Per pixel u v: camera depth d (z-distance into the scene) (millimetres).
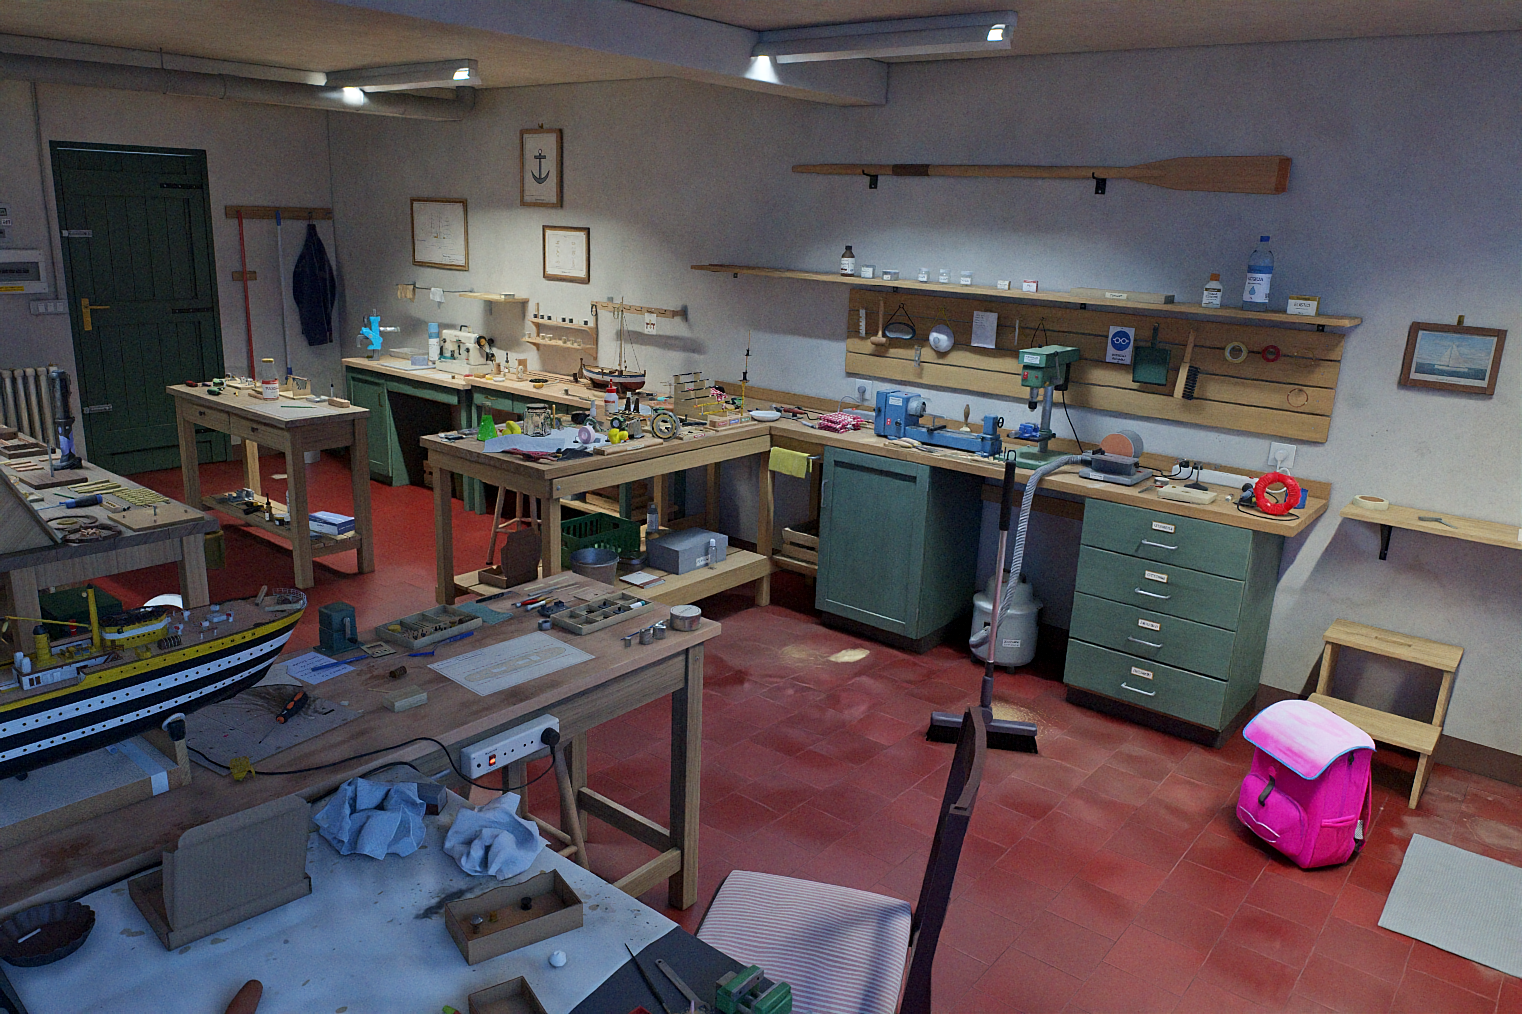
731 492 5626
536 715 2267
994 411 4590
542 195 6097
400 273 7134
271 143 7087
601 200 5835
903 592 4460
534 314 6264
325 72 5737
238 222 6974
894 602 4498
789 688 4149
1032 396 4097
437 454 4210
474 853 1657
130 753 1847
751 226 5226
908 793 3423
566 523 4824
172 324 6851
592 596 2790
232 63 5364
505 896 1570
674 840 2770
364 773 1904
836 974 1871
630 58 3524
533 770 3469
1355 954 2725
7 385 6080
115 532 3051
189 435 5509
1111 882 2995
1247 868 3083
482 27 3046
